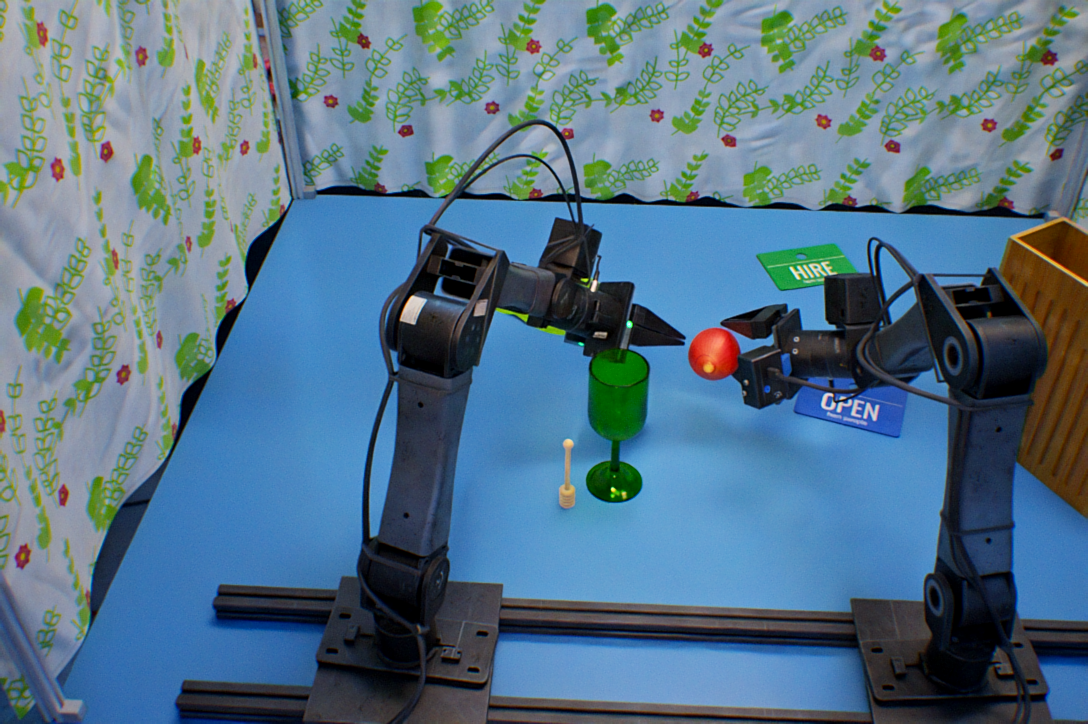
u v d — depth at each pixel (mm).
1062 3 1740
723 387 1581
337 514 1381
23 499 1105
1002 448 1033
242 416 1524
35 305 1145
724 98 1873
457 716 1116
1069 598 1285
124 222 1341
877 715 1120
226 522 1369
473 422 1519
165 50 1416
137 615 1255
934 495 1416
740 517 1383
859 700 1175
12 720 2125
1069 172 1914
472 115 1903
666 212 1958
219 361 1619
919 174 1939
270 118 1850
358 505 1394
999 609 1075
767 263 1828
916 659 1163
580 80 1864
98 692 1174
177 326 1510
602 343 1392
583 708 1132
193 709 1136
